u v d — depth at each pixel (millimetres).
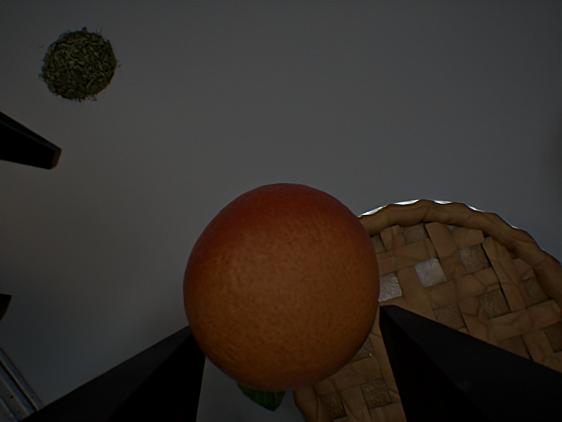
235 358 106
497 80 374
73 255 386
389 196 367
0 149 86
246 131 389
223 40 405
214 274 106
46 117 410
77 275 383
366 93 383
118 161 396
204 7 412
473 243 317
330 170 375
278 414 348
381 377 308
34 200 398
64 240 389
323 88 388
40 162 95
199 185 385
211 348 109
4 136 86
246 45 402
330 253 107
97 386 89
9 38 427
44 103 412
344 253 109
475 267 315
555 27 376
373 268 118
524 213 354
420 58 384
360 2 398
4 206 400
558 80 369
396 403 302
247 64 399
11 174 404
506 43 378
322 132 382
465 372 74
